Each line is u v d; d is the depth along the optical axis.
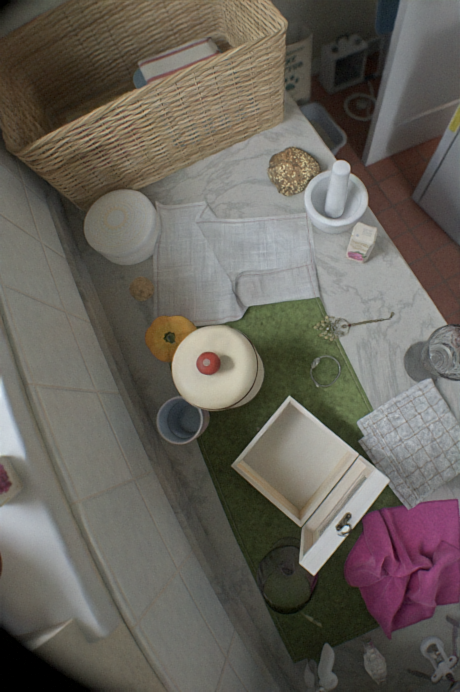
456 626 0.570
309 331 0.727
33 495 0.319
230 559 0.633
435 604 0.577
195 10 0.818
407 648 0.590
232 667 0.470
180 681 0.353
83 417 0.493
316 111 1.875
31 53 0.704
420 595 0.566
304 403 0.694
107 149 0.657
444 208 1.647
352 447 0.674
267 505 0.652
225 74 0.637
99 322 0.689
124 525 0.447
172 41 0.890
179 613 0.442
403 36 1.147
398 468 0.652
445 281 1.708
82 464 0.434
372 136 1.648
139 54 0.846
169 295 0.751
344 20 1.766
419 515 0.643
